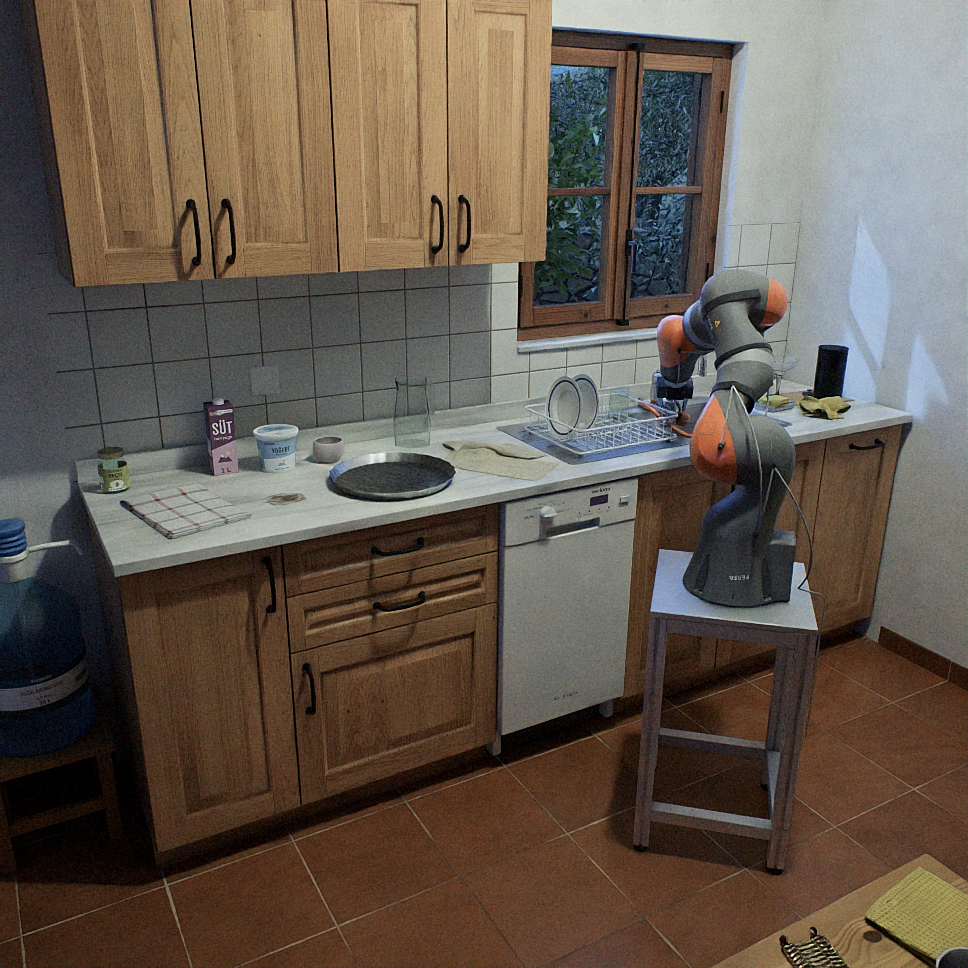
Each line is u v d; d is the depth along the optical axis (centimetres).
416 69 225.3
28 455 238.5
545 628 263.1
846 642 346.4
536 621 260.6
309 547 221.2
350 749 245.2
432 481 246.3
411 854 240.1
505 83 237.0
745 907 223.5
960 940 117.3
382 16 217.2
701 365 298.1
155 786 220.1
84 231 199.6
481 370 297.6
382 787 262.6
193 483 245.1
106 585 229.9
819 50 326.3
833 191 331.4
